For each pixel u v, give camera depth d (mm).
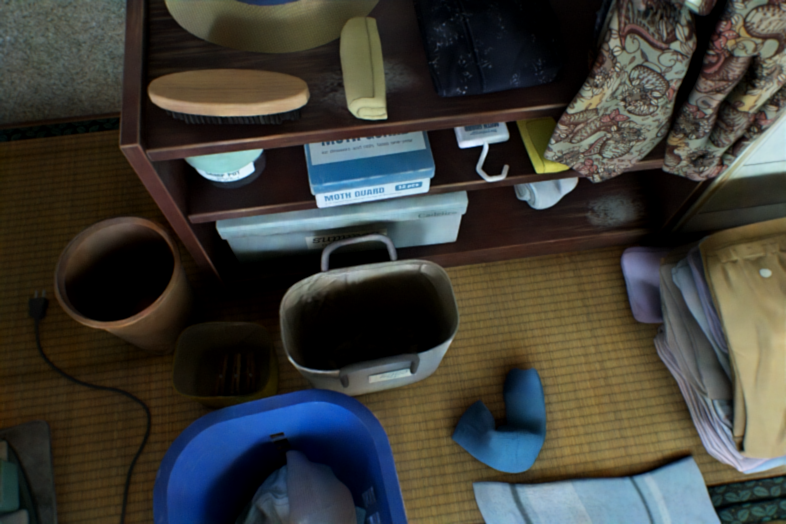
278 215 942
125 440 1008
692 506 974
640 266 1117
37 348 1069
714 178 958
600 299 1121
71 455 997
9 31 1061
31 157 1228
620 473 998
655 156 908
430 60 733
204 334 993
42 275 1125
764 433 891
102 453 999
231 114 690
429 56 736
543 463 1003
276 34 767
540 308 1113
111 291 1025
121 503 969
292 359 855
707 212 1098
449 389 1050
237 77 695
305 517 828
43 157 1228
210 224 996
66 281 902
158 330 951
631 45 662
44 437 993
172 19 784
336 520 834
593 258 1155
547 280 1135
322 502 841
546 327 1098
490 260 1139
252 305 1107
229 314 1099
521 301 1118
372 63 721
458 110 732
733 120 700
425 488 985
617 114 740
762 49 605
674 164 824
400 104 735
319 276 904
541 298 1120
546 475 995
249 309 1104
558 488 981
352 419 834
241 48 766
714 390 932
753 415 882
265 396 971
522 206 1115
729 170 962
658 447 1016
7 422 1017
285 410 832
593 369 1068
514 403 1026
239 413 821
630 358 1077
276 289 1116
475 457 1000
